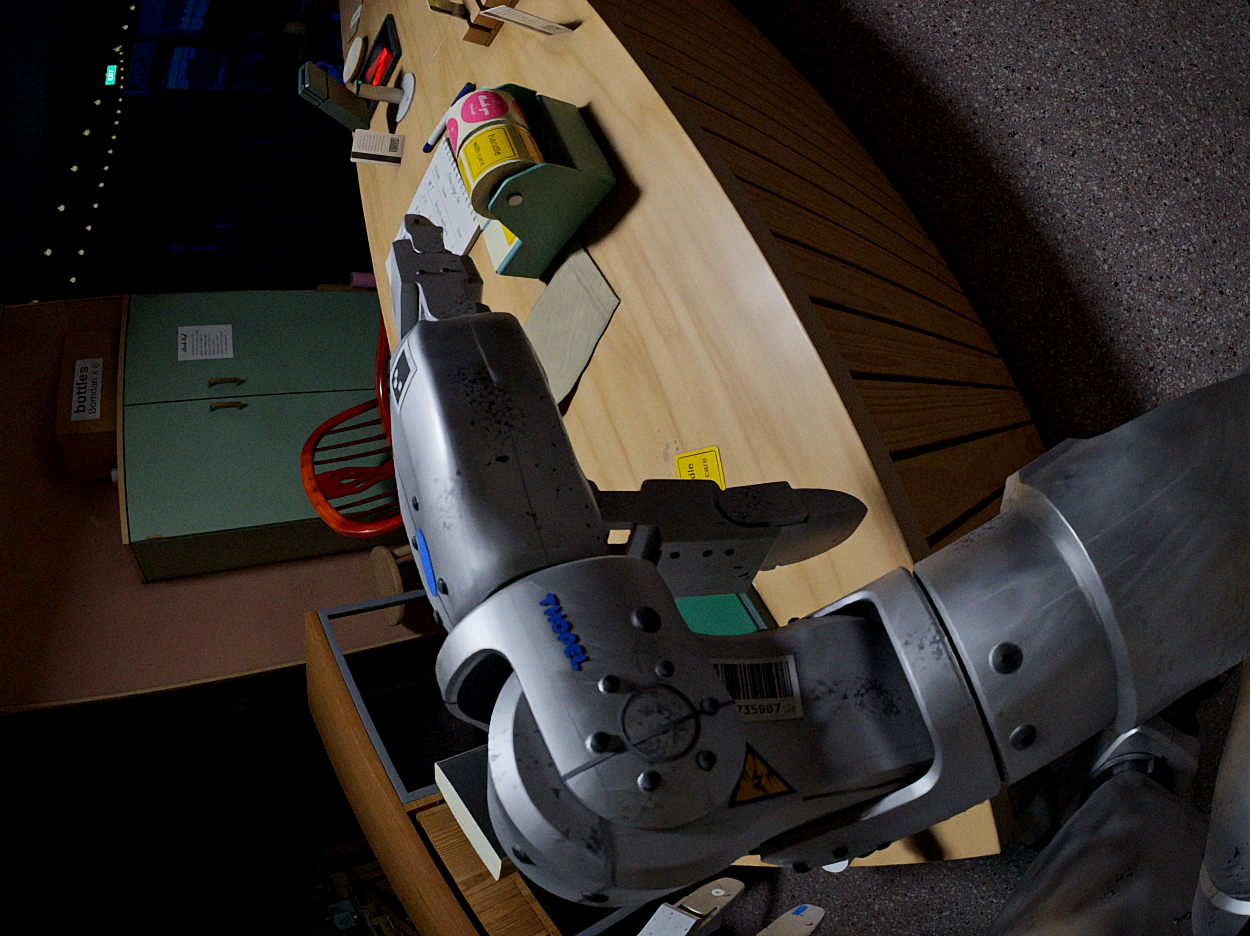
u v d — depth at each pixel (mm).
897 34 1008
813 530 171
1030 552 94
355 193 3773
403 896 1189
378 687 1786
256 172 3933
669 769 89
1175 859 137
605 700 96
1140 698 71
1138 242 723
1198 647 66
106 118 4954
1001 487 615
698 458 439
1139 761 284
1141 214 704
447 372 137
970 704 87
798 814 93
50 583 1339
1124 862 156
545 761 93
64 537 1433
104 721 4327
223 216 7841
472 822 419
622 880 81
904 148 1074
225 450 1568
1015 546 98
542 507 128
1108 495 83
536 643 105
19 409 1435
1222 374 623
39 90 3395
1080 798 325
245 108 6250
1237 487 65
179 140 6065
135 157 5843
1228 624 63
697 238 419
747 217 394
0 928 1096
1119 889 140
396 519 1250
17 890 1627
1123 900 130
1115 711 79
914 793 90
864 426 351
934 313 699
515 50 576
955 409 558
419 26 785
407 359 145
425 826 1059
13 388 1435
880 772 93
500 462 128
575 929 2120
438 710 3327
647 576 122
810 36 1179
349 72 1062
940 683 91
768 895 1518
